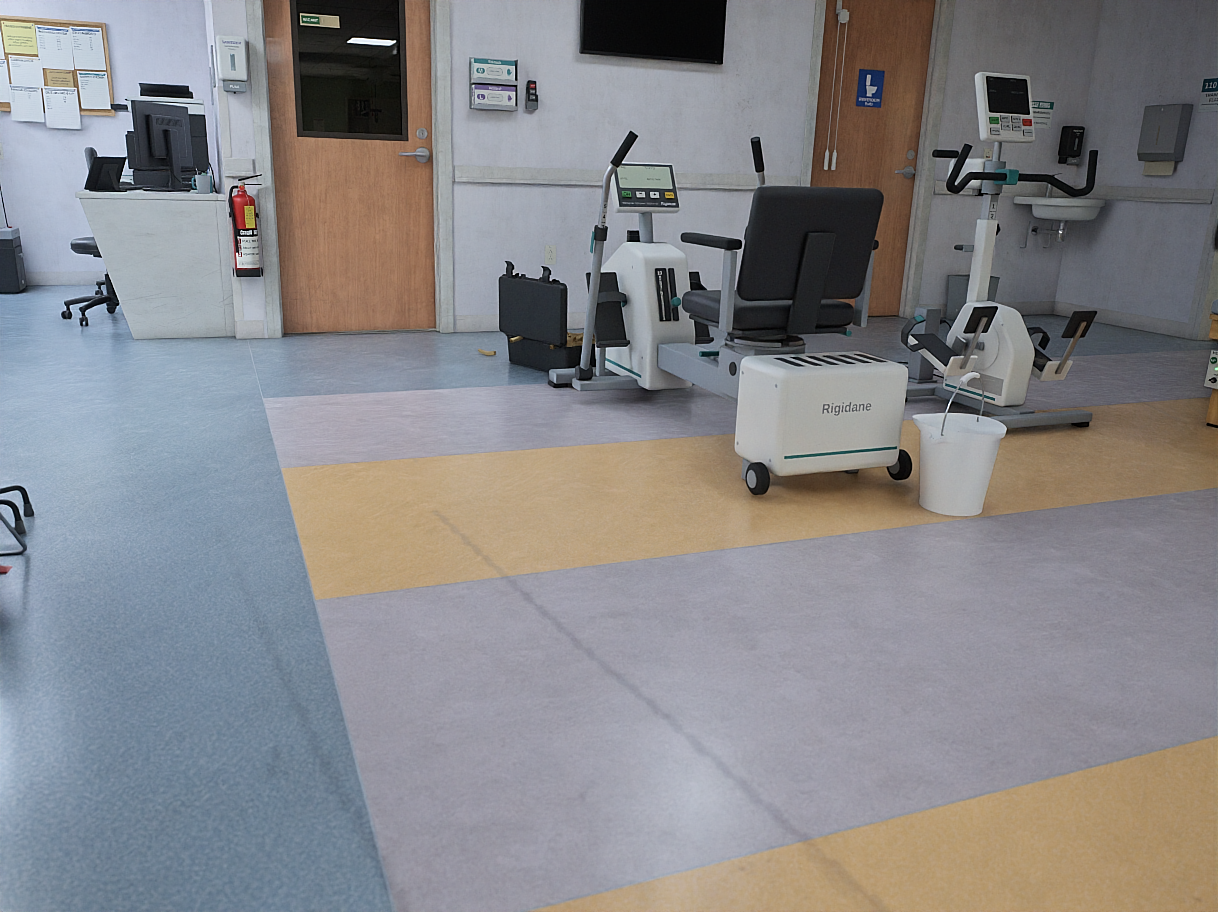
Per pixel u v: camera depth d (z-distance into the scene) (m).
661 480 3.115
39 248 7.189
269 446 3.350
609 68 5.681
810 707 1.808
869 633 2.110
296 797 1.506
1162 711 1.833
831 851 1.423
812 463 2.956
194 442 3.369
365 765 1.592
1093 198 7.003
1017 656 2.028
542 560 2.448
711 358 3.688
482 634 2.050
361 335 5.567
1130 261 6.785
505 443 3.477
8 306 6.209
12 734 1.646
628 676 1.899
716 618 2.159
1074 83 6.928
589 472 3.174
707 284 6.300
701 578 2.370
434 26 5.307
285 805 1.487
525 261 5.814
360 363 4.787
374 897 1.306
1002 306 4.025
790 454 2.917
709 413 4.007
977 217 6.939
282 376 4.444
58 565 2.327
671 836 1.444
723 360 3.436
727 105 6.012
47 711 1.717
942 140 6.654
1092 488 3.173
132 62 7.082
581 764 1.613
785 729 1.734
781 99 6.134
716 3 5.727
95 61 6.984
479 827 1.451
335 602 2.178
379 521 2.680
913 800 1.546
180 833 1.418
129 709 1.731
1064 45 6.808
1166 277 6.539
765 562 2.480
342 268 5.522
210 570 2.326
